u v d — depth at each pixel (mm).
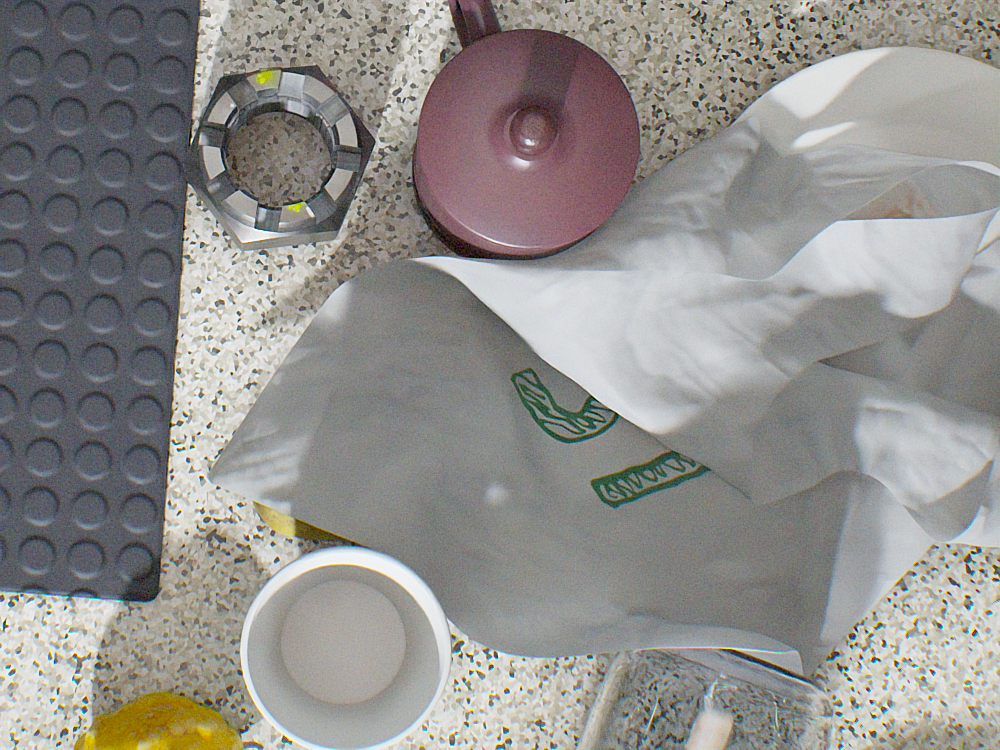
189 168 1083
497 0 1136
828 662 1080
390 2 1135
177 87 1124
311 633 1076
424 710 970
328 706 1059
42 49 1127
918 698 1077
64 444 1093
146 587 1082
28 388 1098
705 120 1126
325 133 1104
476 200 1023
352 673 1073
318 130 1119
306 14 1134
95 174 1116
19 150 1118
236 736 1045
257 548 1089
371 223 1116
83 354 1101
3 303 1105
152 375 1099
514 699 1077
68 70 1125
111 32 1128
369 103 1127
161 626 1082
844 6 1137
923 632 1083
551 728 1075
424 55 1131
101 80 1124
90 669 1078
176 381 1102
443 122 1029
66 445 1093
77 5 1131
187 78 1125
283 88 1091
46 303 1105
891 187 1114
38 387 1098
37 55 1126
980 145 1117
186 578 1086
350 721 1026
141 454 1093
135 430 1095
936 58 1113
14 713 1074
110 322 1104
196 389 1102
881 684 1079
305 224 1065
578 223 1023
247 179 1120
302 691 1065
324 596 1079
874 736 1074
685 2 1136
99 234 1111
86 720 1074
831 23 1135
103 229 1112
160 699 1042
